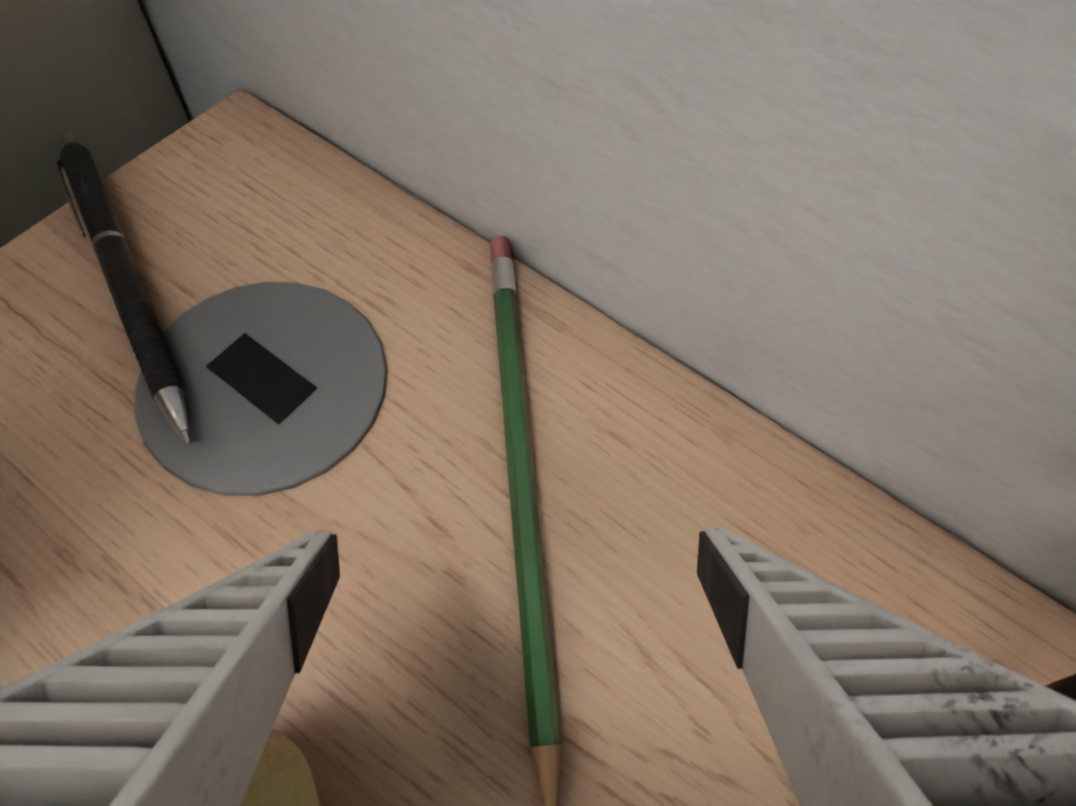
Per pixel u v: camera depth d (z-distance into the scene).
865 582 0.199
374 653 0.182
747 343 0.209
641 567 0.197
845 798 0.078
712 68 0.153
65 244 0.239
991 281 0.148
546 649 0.178
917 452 0.197
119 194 0.251
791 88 0.145
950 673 0.089
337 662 0.180
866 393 0.193
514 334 0.223
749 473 0.213
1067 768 0.074
